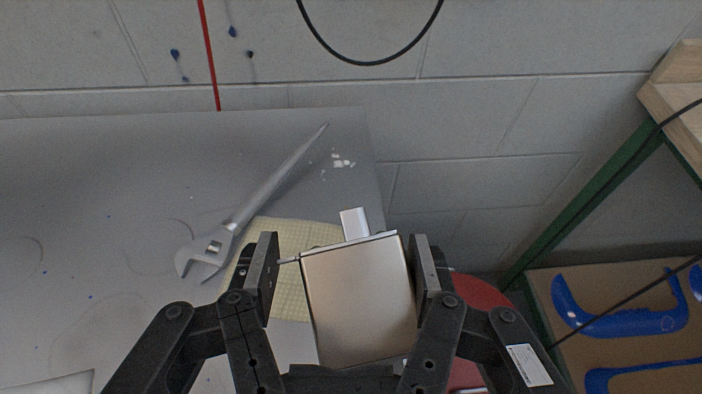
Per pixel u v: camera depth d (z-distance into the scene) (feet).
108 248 1.529
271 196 1.706
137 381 0.350
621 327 3.660
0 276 1.445
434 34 1.984
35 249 1.513
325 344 0.496
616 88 2.430
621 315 3.682
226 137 1.896
